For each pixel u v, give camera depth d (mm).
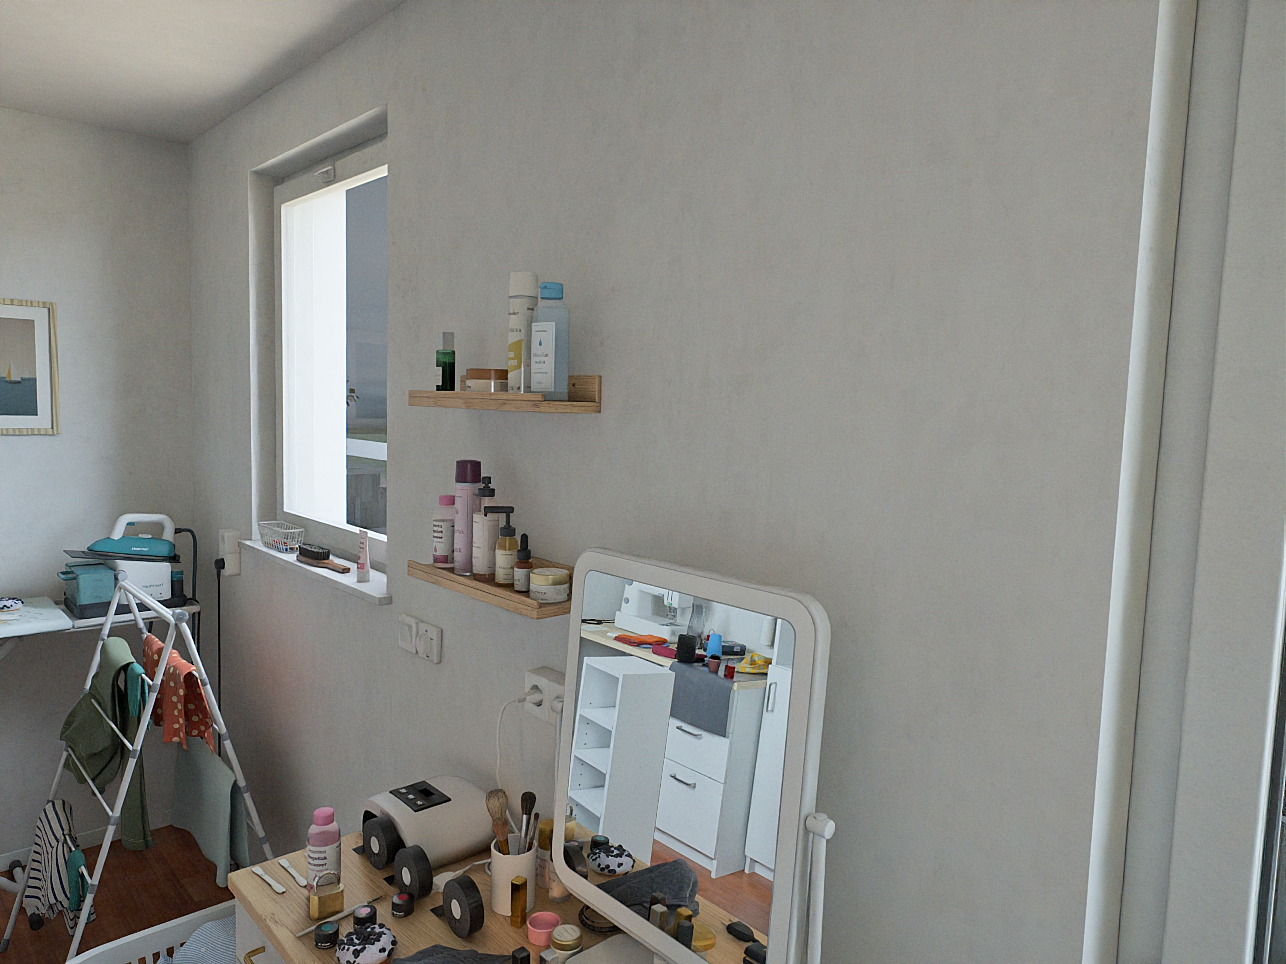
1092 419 882
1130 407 866
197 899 2727
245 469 2737
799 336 1145
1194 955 907
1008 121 932
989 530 965
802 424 1147
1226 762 878
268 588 2629
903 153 1024
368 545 2247
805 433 1144
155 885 2797
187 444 3120
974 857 994
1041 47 904
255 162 2565
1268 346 839
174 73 2353
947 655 1008
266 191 2654
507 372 1533
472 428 1746
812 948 1014
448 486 1824
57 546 2883
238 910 1498
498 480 1684
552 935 1292
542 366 1411
